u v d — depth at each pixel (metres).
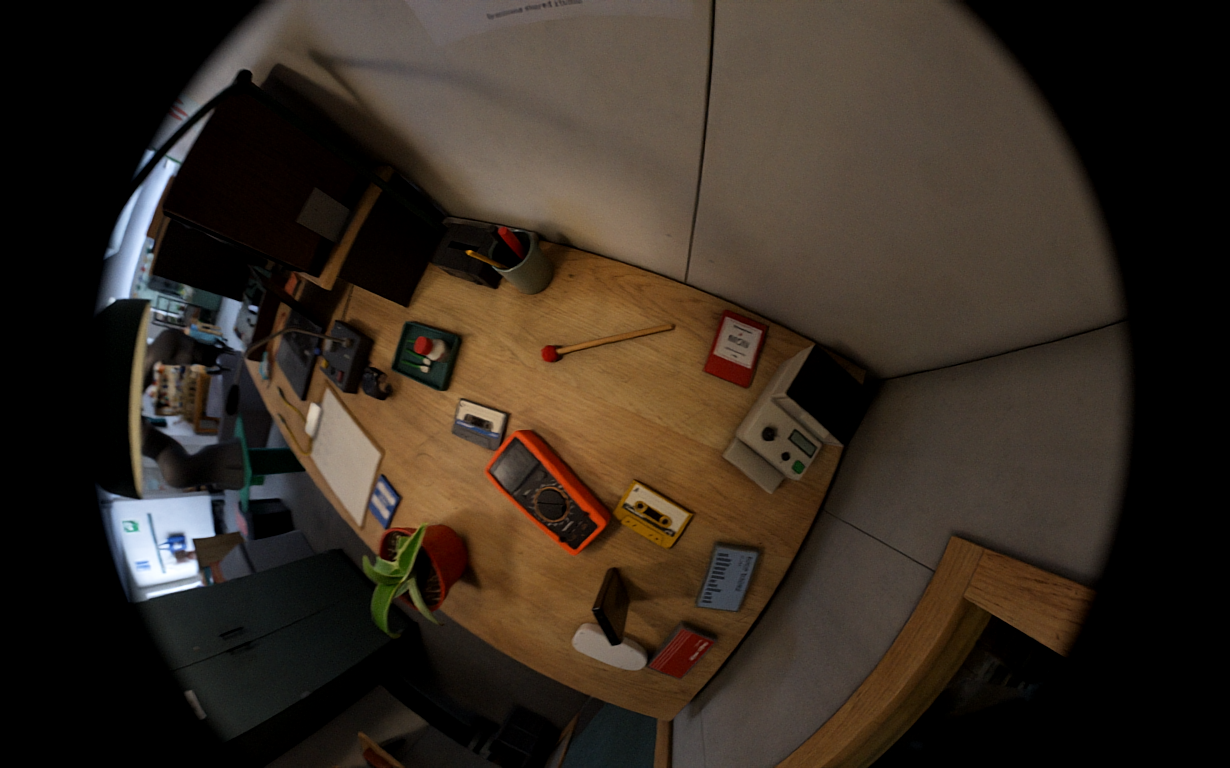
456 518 0.475
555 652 0.427
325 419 0.555
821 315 0.339
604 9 0.087
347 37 0.081
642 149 0.217
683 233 0.326
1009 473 0.111
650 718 0.510
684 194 0.258
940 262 0.143
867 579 0.249
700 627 0.395
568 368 0.463
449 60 0.139
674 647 0.382
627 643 0.394
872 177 0.128
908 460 0.269
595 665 0.414
